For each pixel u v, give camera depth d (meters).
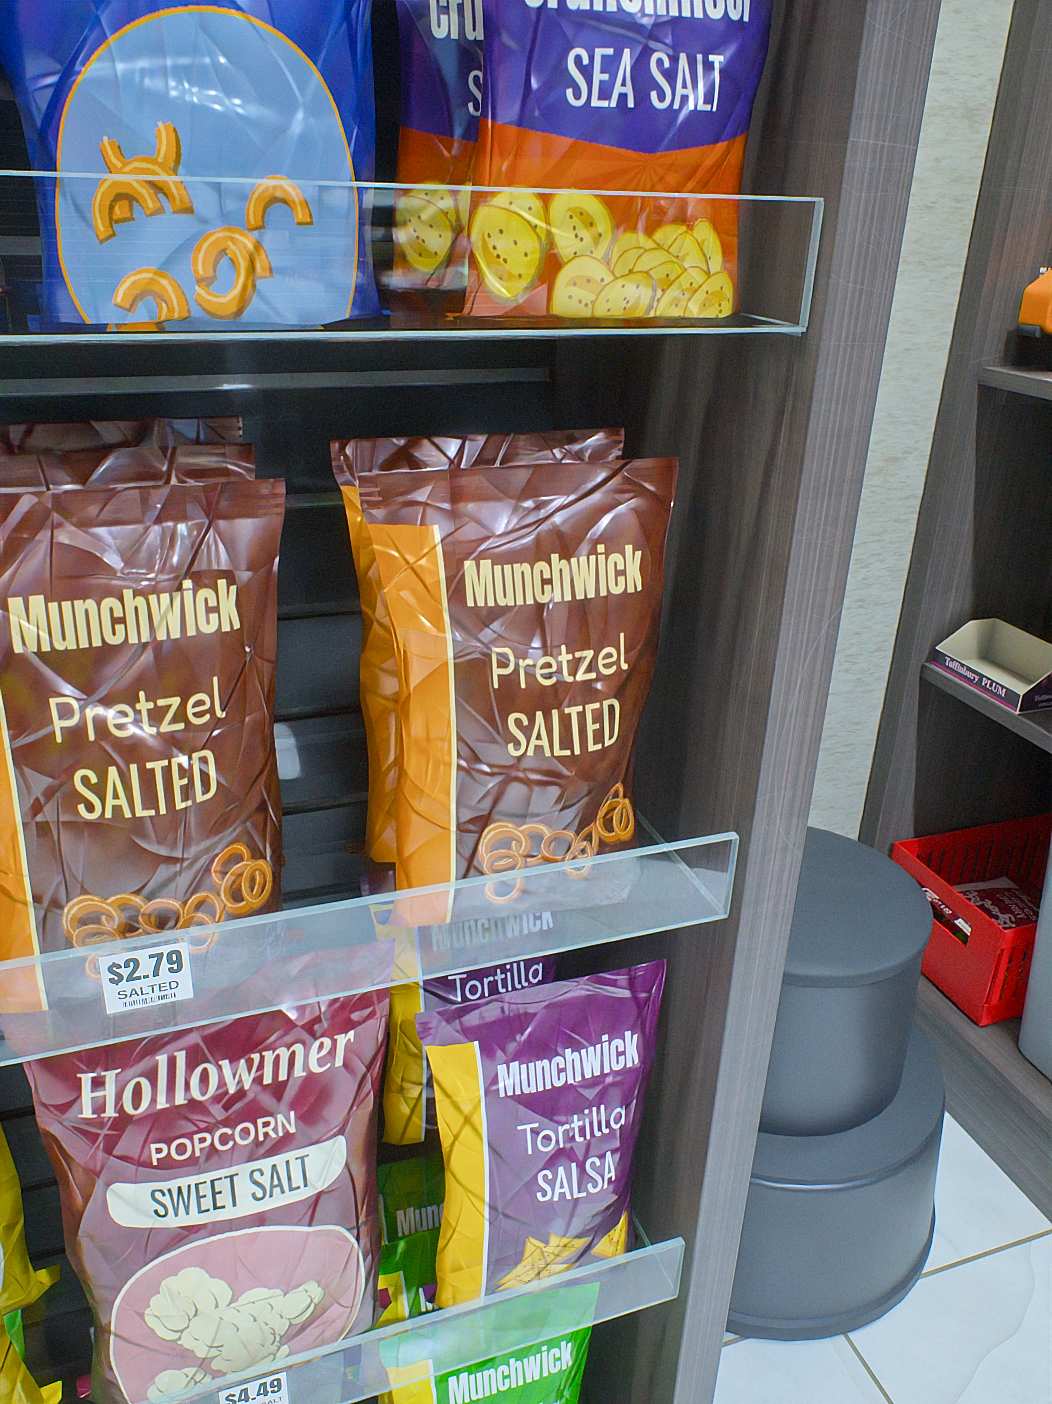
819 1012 1.040
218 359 0.668
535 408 0.750
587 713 0.532
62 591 0.446
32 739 0.453
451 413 0.731
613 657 0.534
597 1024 0.656
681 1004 0.676
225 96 0.368
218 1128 0.579
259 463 0.702
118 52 0.359
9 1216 0.674
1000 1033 1.375
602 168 0.429
